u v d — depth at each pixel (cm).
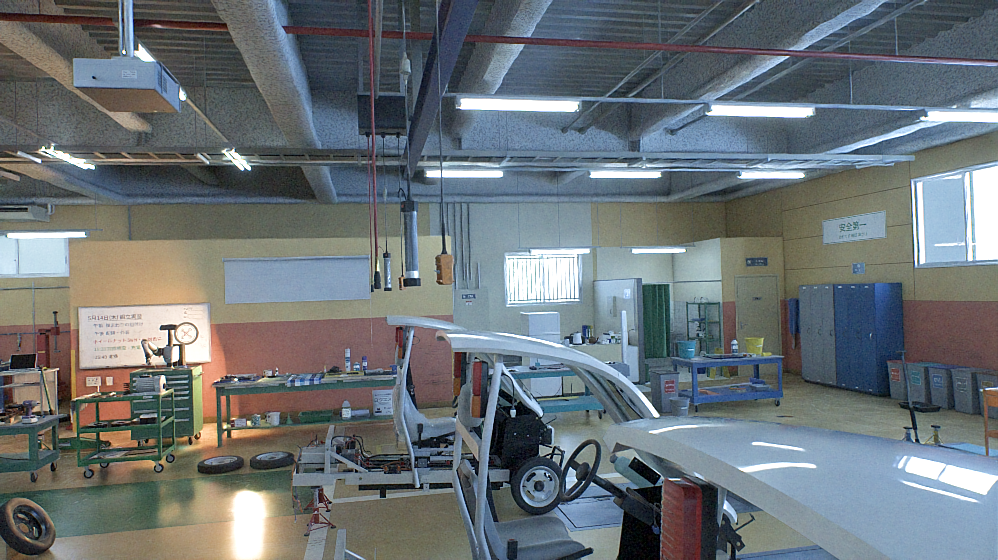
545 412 897.8
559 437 809.4
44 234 1104.5
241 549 480.5
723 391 973.7
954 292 936.2
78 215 1253.0
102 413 947.3
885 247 1058.4
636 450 353.7
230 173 1297.6
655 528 304.2
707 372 1293.5
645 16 709.8
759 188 1349.2
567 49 797.1
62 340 1243.5
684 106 833.5
